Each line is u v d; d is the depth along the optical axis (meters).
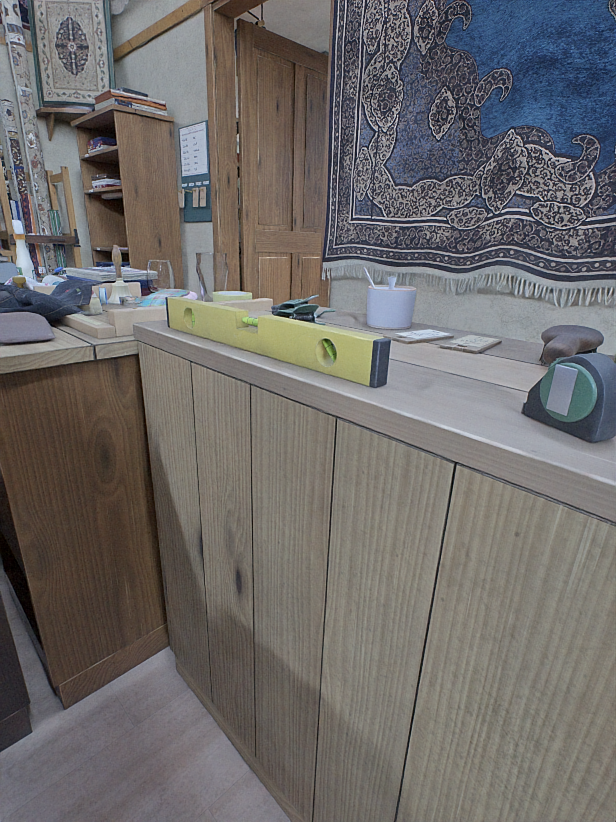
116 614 1.036
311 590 0.595
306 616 0.618
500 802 0.444
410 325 0.856
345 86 2.133
